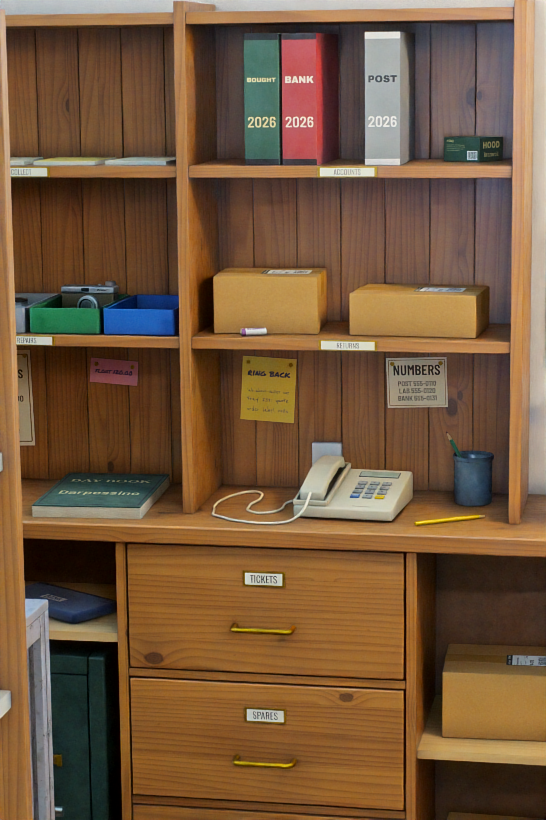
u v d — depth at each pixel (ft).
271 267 12.767
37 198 12.977
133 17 11.792
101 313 12.250
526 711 12.110
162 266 12.901
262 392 12.921
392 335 12.003
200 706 12.159
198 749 12.212
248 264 12.790
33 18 11.907
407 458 12.825
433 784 13.067
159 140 12.755
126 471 13.199
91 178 12.883
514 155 11.502
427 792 12.688
